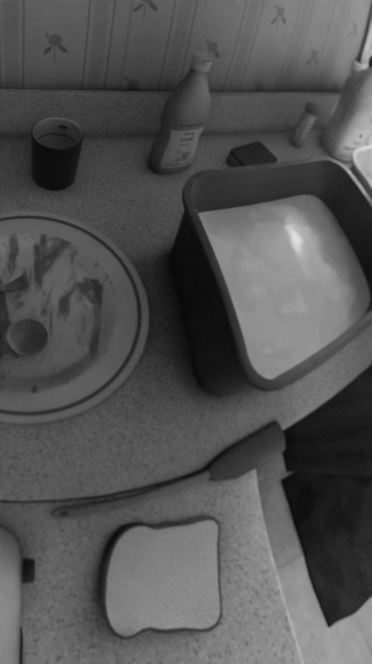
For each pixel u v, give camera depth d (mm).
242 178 340
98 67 568
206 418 157
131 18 519
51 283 328
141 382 226
